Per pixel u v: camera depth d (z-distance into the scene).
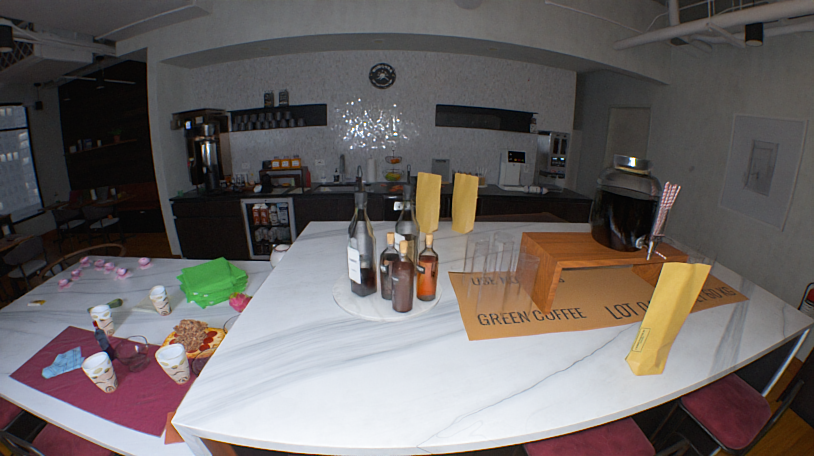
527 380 0.509
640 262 0.679
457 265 0.991
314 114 3.282
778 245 1.498
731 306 0.658
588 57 2.565
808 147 1.137
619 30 2.437
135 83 3.765
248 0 2.189
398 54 3.096
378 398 0.476
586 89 4.455
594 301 0.761
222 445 0.399
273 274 0.891
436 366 0.554
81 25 1.433
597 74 4.080
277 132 3.327
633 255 0.691
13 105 2.550
